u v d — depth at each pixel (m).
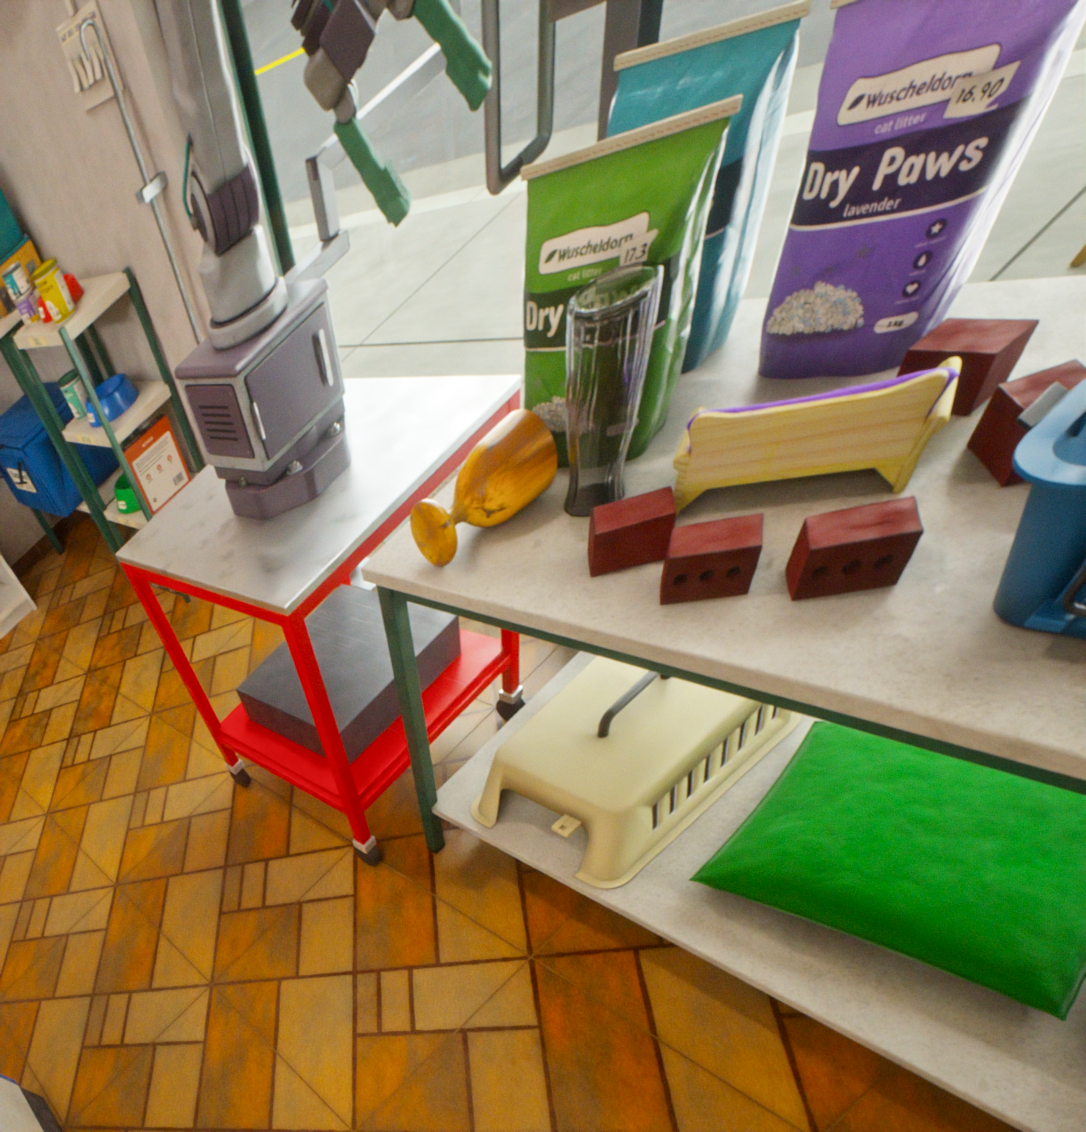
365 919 1.449
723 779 1.086
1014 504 0.562
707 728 0.994
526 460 0.753
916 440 0.578
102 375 2.229
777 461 0.634
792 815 0.948
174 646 1.426
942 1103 0.914
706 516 0.697
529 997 1.220
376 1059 1.289
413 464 0.978
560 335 0.717
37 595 2.980
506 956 1.275
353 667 1.379
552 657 1.569
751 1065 1.028
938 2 0.532
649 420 0.746
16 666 2.737
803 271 0.666
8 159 1.804
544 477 0.772
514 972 1.254
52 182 1.739
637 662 0.700
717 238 0.708
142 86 1.341
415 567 0.861
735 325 0.818
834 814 0.912
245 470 1.050
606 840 1.038
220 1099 1.392
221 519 1.149
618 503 0.690
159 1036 1.537
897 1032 0.848
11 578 2.800
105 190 1.619
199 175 0.769
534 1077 1.152
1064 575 0.466
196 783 1.904
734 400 0.759
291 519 1.051
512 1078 1.167
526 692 1.553
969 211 0.581
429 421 1.014
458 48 0.513
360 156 0.573
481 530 0.840
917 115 0.557
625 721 1.059
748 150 0.657
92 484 2.290
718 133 0.573
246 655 2.093
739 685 0.631
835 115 0.589
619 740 1.048
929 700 0.518
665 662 0.655
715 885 0.984
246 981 1.506
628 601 0.688
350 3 0.486
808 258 0.657
